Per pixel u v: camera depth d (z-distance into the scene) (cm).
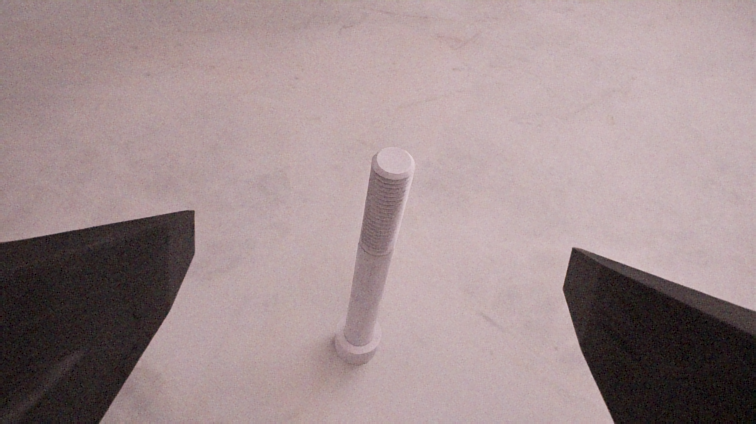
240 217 22.5
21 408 6.6
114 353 8.5
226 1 32.1
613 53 33.7
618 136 28.7
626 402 8.9
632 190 26.3
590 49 33.6
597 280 10.0
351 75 29.2
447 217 23.8
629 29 35.7
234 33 30.3
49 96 25.5
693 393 7.5
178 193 22.9
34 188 22.2
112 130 24.7
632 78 32.2
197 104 26.4
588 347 10.1
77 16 29.6
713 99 31.9
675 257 24.0
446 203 24.3
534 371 19.8
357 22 32.3
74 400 7.7
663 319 8.2
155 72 27.5
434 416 18.3
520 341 20.5
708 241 24.8
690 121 30.3
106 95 26.0
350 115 27.2
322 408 18.1
